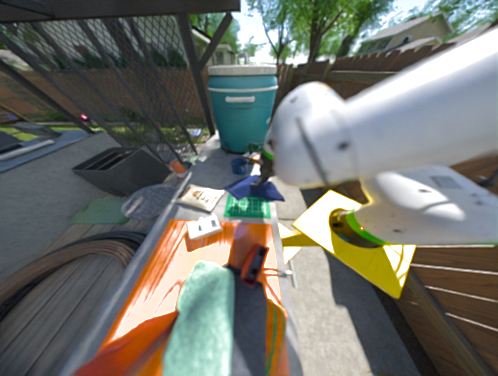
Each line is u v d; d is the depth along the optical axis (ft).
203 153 2.427
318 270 3.322
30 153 2.554
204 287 0.800
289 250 3.668
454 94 0.201
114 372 0.424
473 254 1.888
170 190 2.292
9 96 13.013
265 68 1.287
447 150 0.243
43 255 2.259
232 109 1.584
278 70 10.133
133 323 0.796
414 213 0.653
